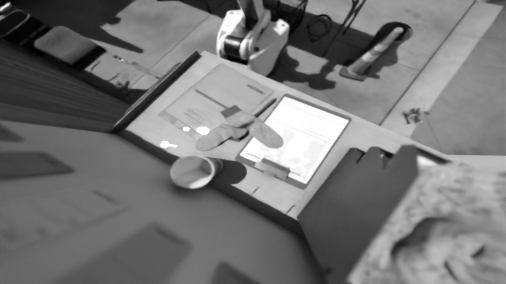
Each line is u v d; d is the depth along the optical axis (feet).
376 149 0.935
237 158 1.256
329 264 0.626
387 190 0.653
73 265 0.360
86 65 4.789
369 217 0.630
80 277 0.342
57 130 0.919
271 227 1.036
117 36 4.972
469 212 0.604
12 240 0.348
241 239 0.756
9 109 1.099
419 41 4.575
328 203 0.943
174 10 5.107
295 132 1.283
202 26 4.941
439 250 0.521
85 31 5.054
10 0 5.435
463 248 0.644
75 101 2.132
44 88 2.019
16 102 1.257
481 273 0.596
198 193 1.005
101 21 5.115
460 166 0.748
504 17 4.644
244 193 1.209
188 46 4.806
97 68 4.754
